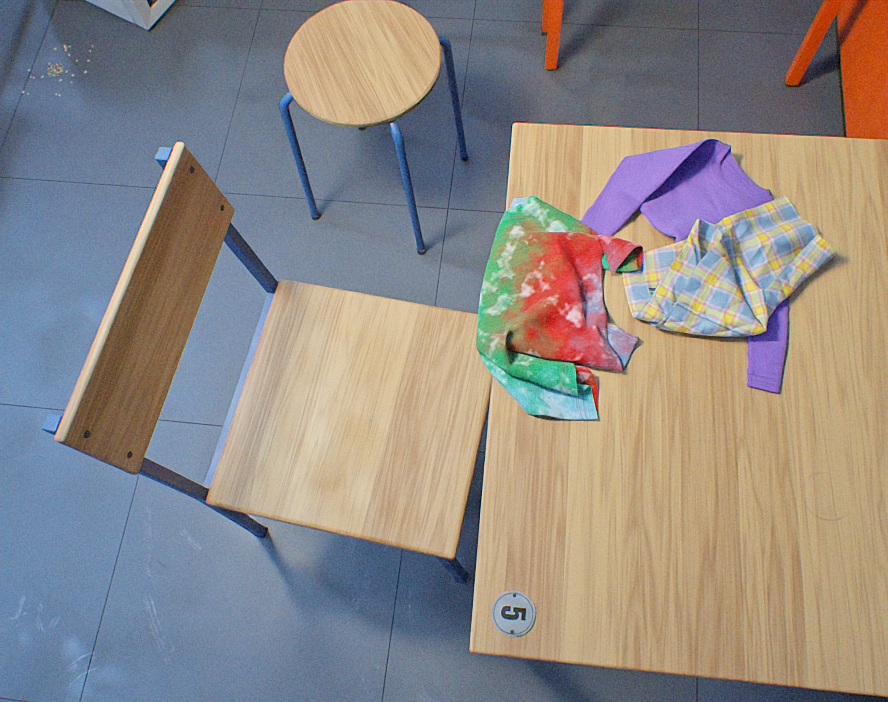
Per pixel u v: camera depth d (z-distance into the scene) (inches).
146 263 37.90
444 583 62.21
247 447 48.38
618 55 80.23
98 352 35.54
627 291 38.56
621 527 34.54
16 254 75.71
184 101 81.32
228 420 49.86
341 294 51.85
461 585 62.08
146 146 79.50
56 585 63.93
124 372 37.45
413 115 78.98
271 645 61.26
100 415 36.20
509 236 39.28
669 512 34.66
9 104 82.53
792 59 78.78
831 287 38.12
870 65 67.44
